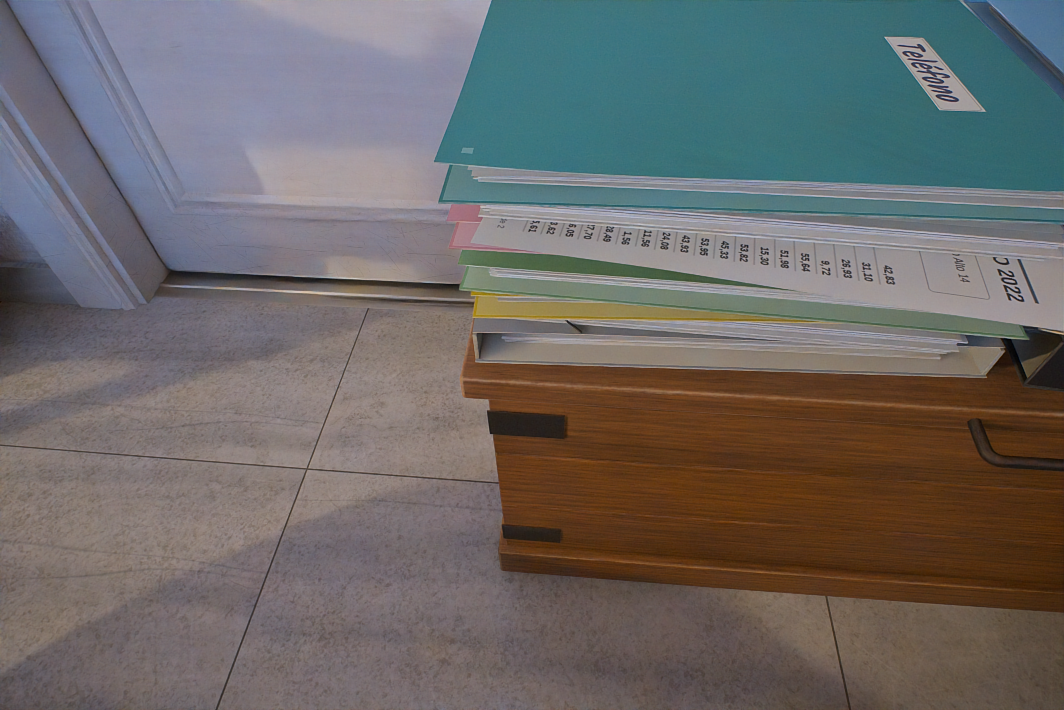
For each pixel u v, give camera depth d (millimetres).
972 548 546
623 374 400
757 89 331
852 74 342
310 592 649
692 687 583
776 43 371
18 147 734
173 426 794
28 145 740
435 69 702
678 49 367
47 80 745
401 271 944
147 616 634
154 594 650
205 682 592
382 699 581
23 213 811
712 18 398
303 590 651
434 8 652
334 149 793
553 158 285
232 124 777
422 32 672
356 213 863
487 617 630
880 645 605
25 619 633
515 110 317
